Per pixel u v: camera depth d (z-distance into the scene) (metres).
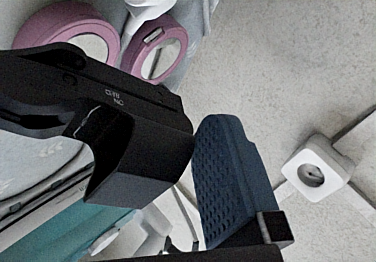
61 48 0.103
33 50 0.103
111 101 0.113
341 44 0.360
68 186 0.388
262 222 0.093
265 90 0.458
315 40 0.378
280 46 0.412
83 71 0.114
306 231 0.526
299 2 0.371
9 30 0.159
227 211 0.106
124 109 0.115
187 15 0.272
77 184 0.393
